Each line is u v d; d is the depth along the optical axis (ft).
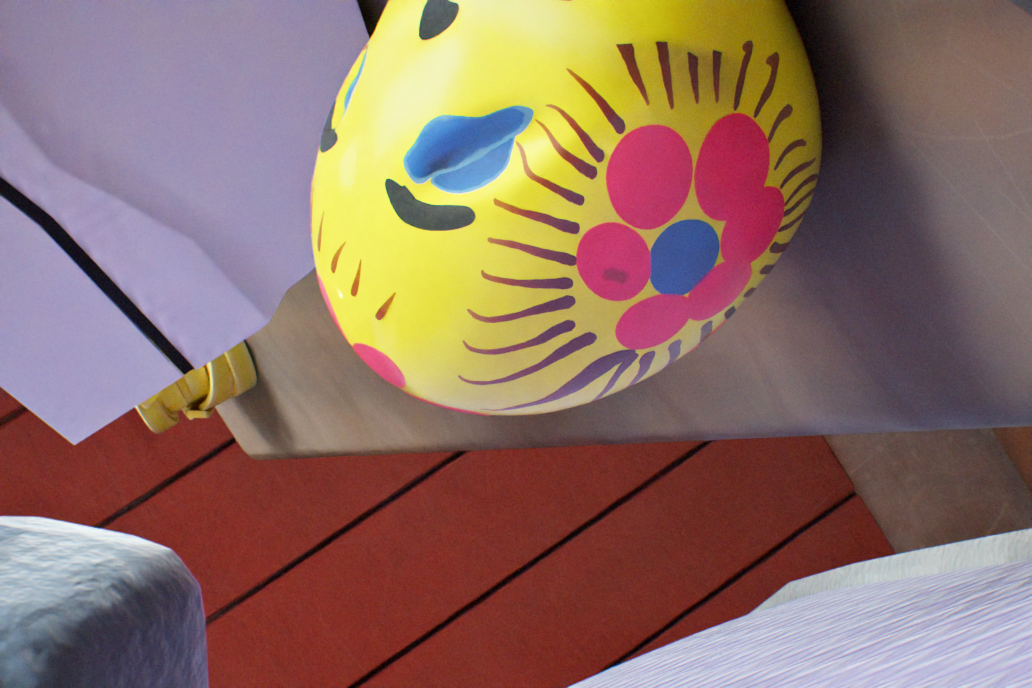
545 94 0.814
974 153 0.823
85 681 0.350
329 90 1.288
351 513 6.355
